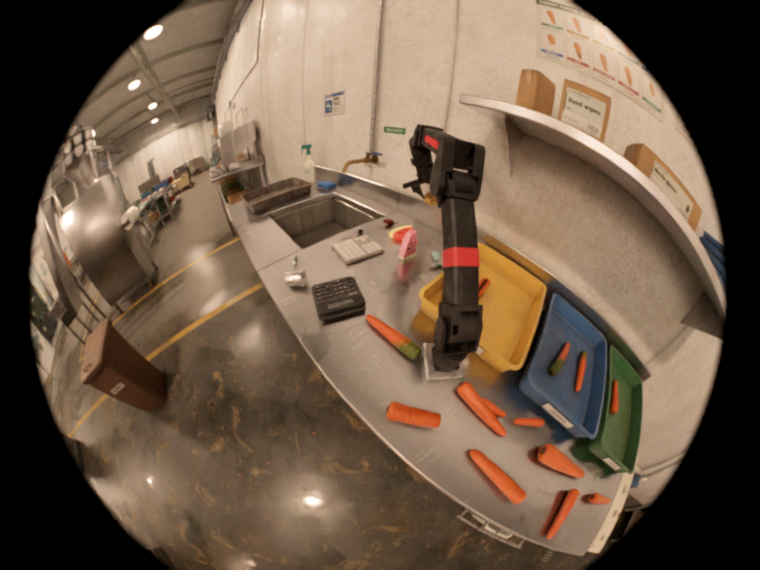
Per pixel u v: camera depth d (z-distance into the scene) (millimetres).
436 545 426
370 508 637
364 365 397
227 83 2023
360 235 735
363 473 793
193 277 1729
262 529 412
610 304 352
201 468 574
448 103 463
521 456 243
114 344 453
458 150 280
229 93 2155
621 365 307
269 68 921
